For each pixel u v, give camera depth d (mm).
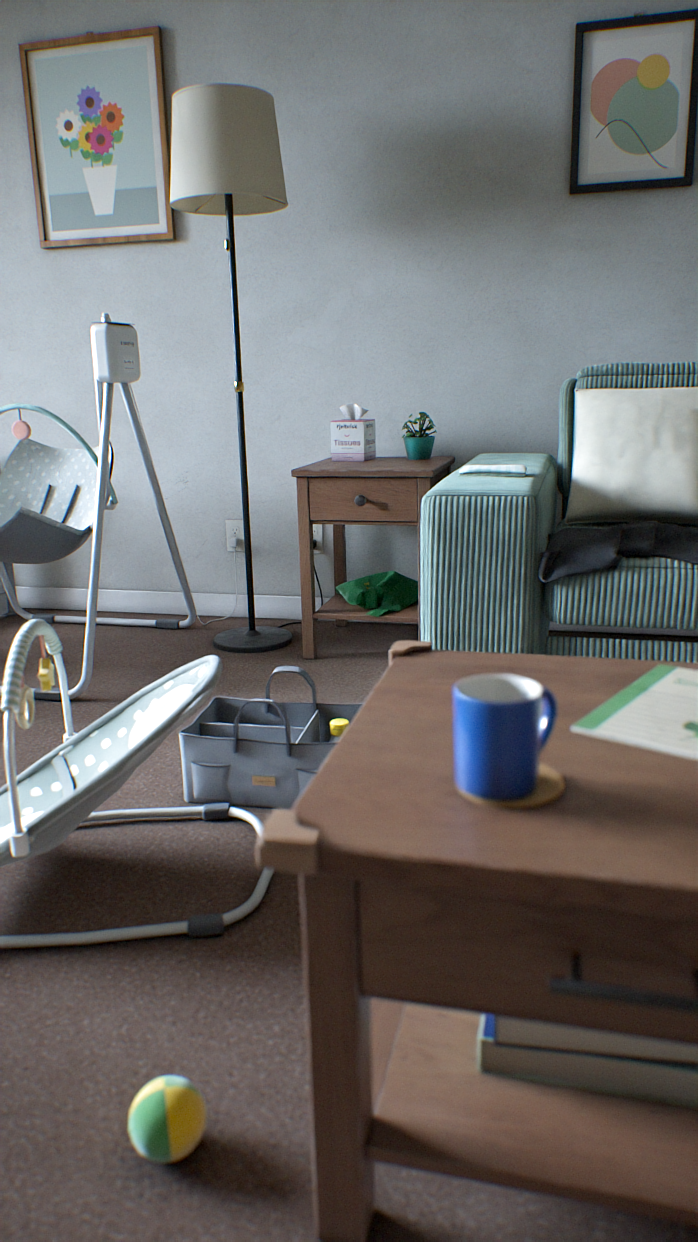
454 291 2809
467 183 2719
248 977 1290
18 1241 899
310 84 2755
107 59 2874
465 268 2783
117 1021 1207
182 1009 1228
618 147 2584
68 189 3016
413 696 1098
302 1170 972
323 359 2965
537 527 1889
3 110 3013
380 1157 857
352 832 772
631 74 2530
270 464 3105
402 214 2788
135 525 3293
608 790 838
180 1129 957
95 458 2700
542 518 1899
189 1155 995
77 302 3125
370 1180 893
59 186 3021
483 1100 909
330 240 2861
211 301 3007
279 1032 1180
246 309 2985
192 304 3026
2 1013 1228
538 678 1152
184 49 2820
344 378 2964
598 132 2587
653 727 968
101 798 1418
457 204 2741
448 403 2903
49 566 3429
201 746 1792
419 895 762
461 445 2927
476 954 764
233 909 1458
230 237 2630
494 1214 916
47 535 2551
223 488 3171
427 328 2858
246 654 2826
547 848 738
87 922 1432
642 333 2707
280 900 1480
